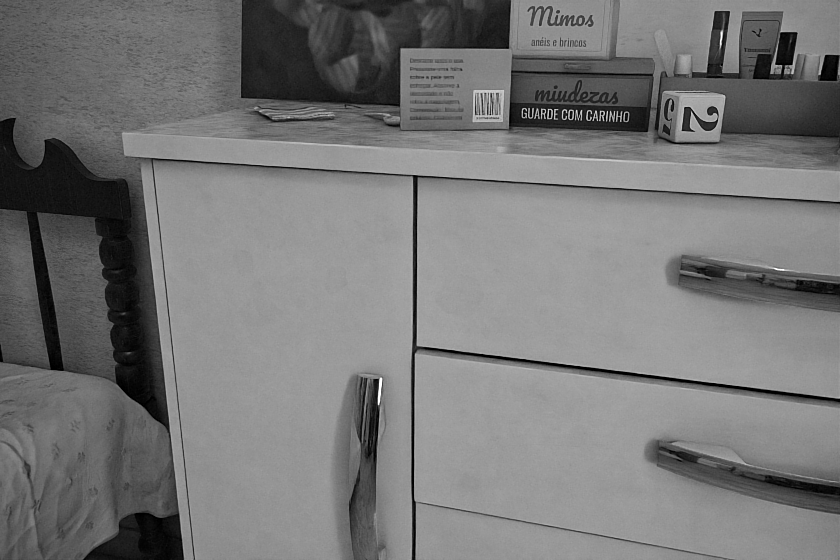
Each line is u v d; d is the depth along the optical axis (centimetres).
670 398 69.9
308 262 76.9
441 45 101.8
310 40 106.7
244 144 73.5
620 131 81.2
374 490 78.5
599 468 74.2
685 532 73.7
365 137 75.4
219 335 82.8
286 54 107.9
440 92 79.6
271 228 76.9
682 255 65.3
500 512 78.9
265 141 72.8
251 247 78.2
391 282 75.0
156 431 142.0
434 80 79.1
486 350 74.4
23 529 117.8
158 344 146.7
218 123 84.5
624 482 73.9
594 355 71.5
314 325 79.0
